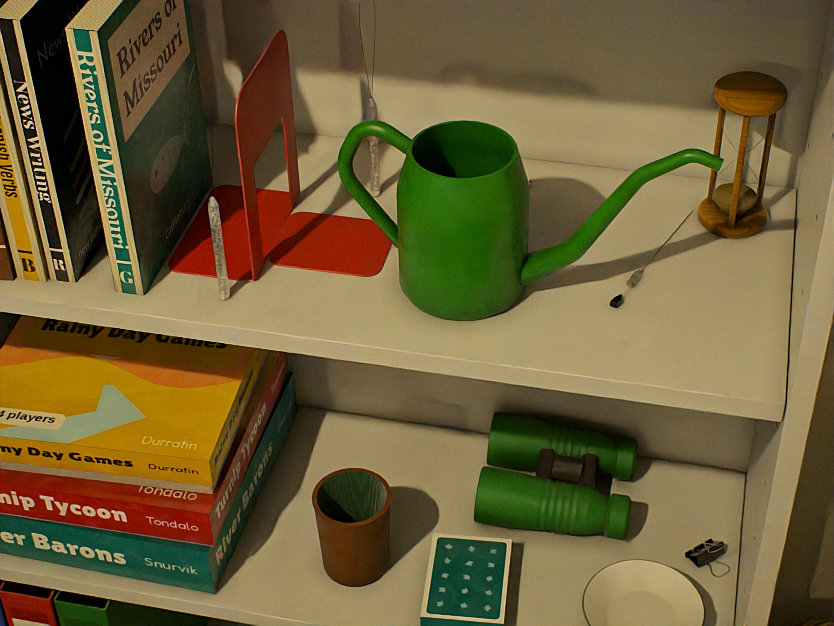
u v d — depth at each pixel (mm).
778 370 1042
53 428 1286
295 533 1384
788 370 1043
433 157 1102
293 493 1425
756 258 1146
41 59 1029
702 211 1181
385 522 1296
